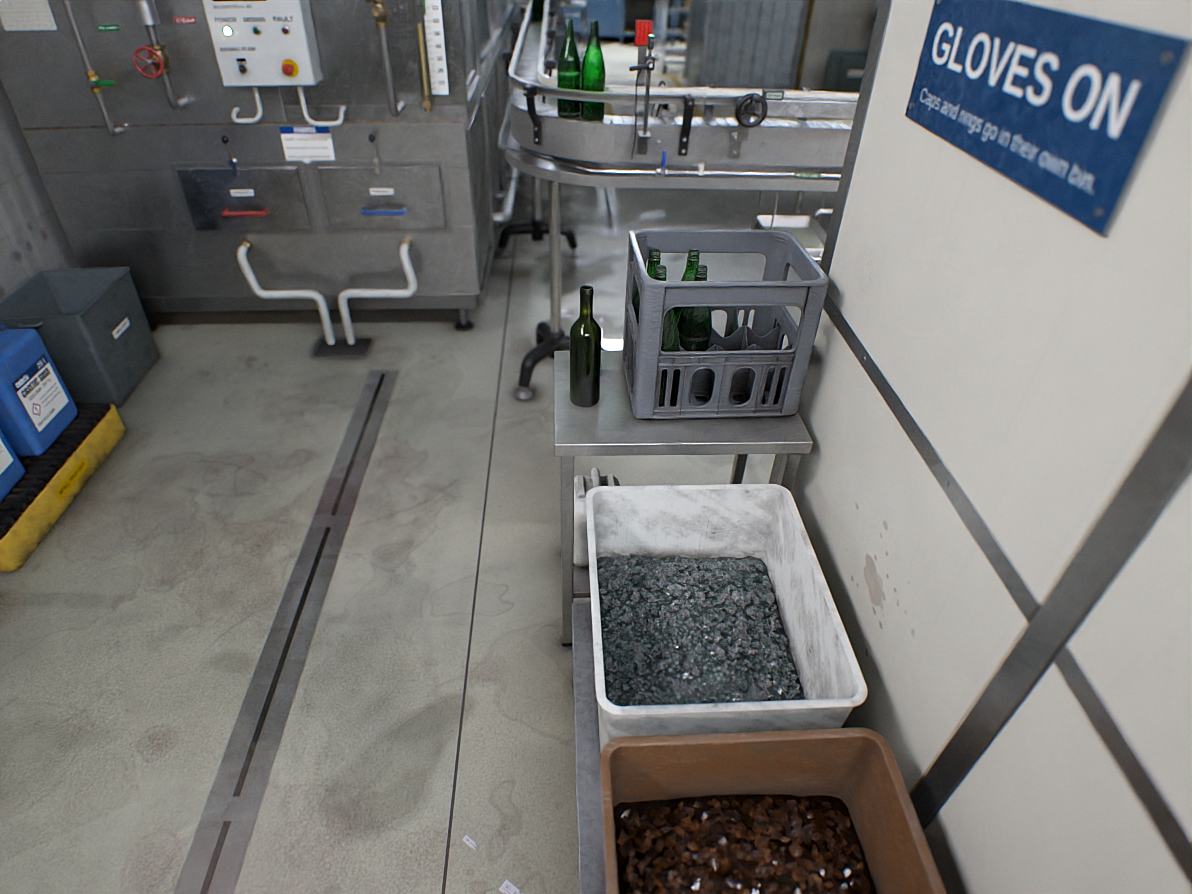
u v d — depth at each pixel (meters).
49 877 1.509
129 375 3.025
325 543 2.410
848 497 1.470
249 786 1.699
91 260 3.142
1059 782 0.829
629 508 1.629
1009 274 0.925
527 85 2.493
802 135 2.460
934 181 1.109
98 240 3.085
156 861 1.550
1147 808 0.694
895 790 1.059
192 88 2.718
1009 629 0.932
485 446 2.804
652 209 5.046
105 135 2.808
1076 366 0.803
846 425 1.477
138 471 2.634
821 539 1.626
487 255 3.637
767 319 1.798
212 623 2.087
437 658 2.014
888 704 1.288
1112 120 0.727
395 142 2.893
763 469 2.727
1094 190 0.758
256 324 3.570
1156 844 0.682
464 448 2.791
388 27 2.625
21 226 3.033
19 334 2.368
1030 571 0.889
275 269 3.219
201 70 2.680
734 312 1.792
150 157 2.874
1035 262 0.872
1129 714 0.723
